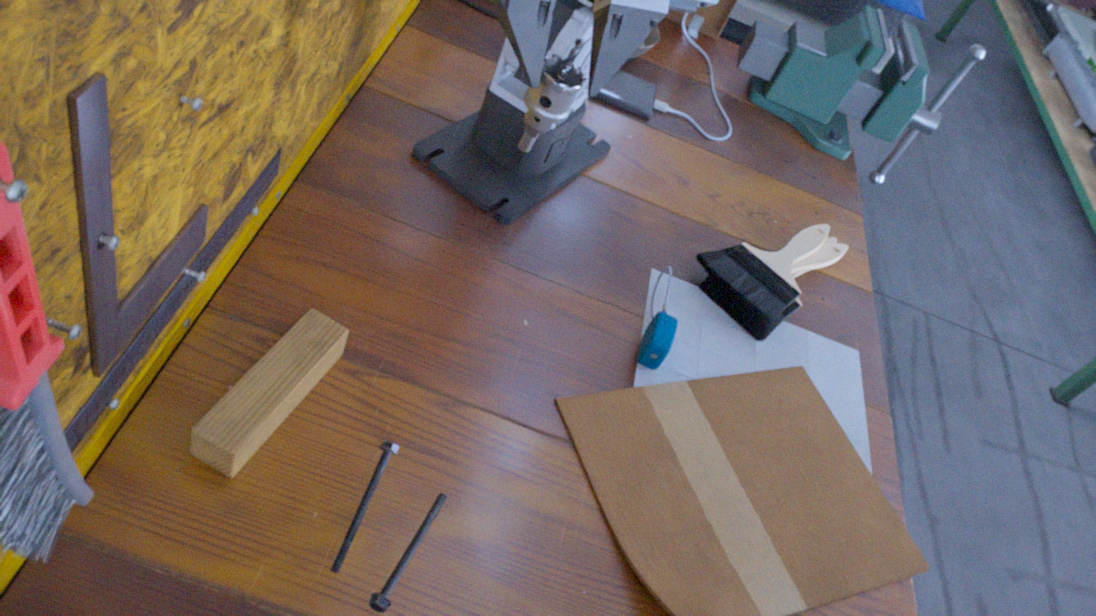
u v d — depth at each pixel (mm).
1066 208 3389
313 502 570
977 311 2663
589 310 782
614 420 701
